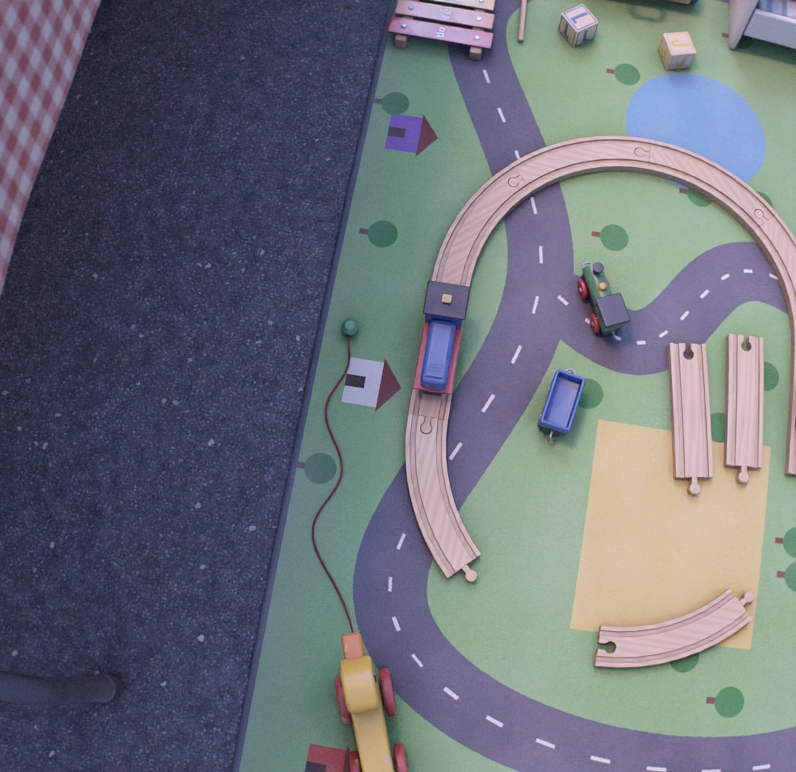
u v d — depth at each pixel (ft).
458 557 3.036
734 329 3.296
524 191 3.435
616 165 3.455
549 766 2.860
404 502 3.132
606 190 3.467
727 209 3.426
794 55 3.663
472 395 3.238
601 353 3.276
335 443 3.188
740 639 2.967
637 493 3.126
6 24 1.186
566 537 3.087
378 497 3.139
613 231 3.416
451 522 3.080
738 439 3.135
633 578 3.041
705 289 3.343
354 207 3.457
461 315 3.081
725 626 2.944
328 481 3.157
